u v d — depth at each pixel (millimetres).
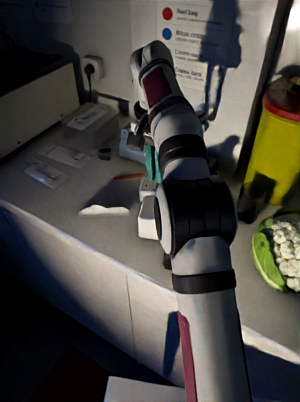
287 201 838
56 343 1484
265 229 621
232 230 241
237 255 704
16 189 877
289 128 655
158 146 300
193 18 683
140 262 691
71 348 1467
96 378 1367
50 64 1006
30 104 977
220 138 853
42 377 1366
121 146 960
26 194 861
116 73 1102
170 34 736
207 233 239
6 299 1491
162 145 283
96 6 969
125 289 843
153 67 388
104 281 891
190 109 304
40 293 1489
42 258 1083
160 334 930
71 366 1405
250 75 698
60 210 814
